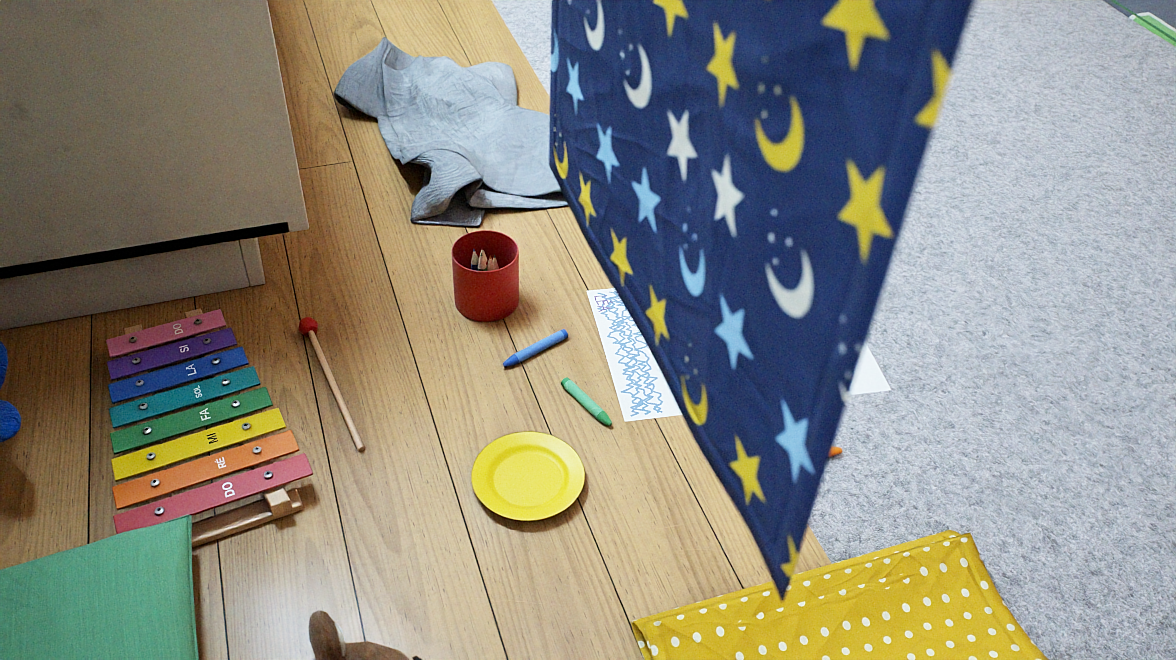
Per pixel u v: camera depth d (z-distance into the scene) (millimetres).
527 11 1724
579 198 564
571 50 527
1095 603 910
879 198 284
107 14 915
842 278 313
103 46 933
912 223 1322
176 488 923
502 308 1142
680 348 460
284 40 1614
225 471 940
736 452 420
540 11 1726
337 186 1330
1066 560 943
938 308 1199
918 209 1345
